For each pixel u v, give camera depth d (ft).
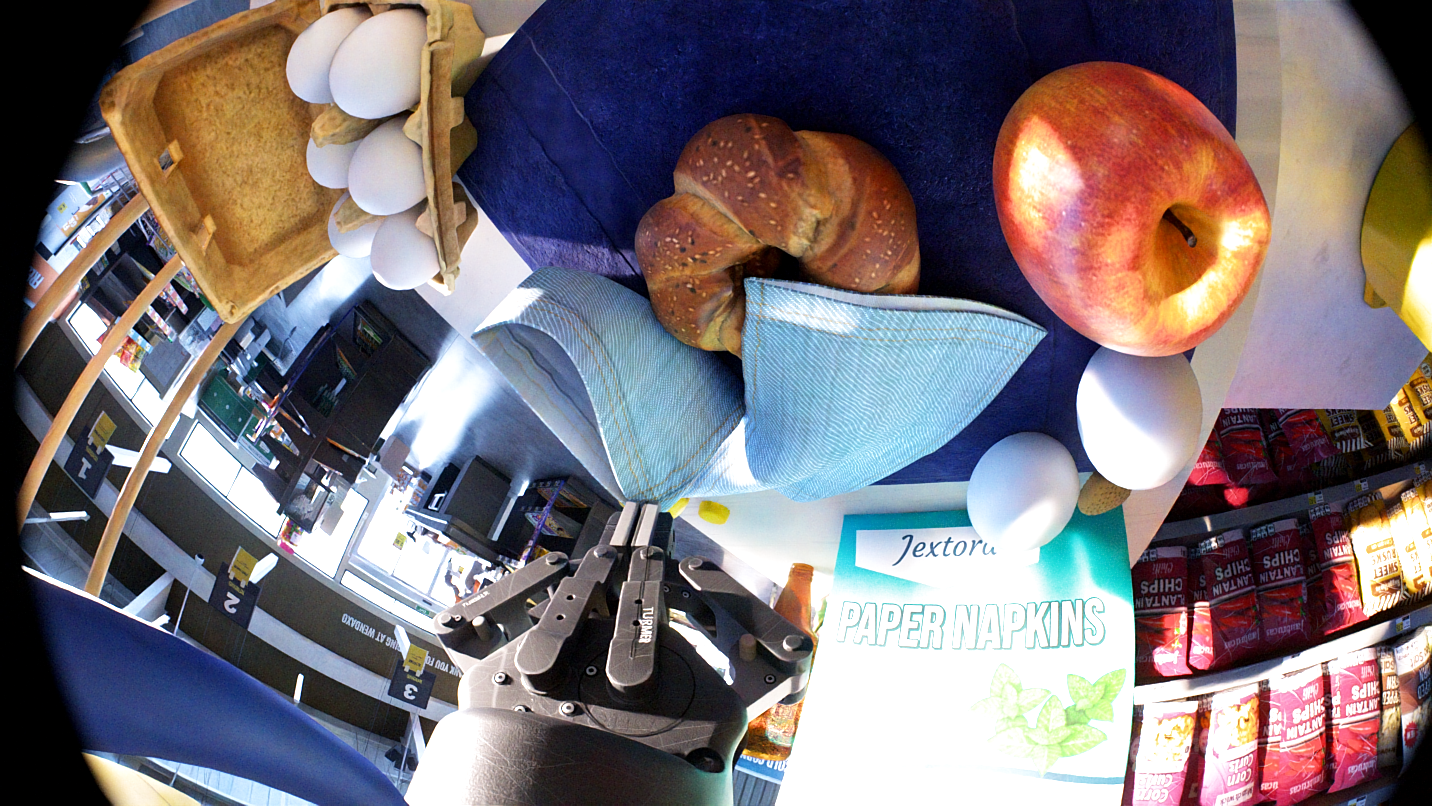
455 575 11.186
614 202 0.499
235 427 10.970
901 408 0.599
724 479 0.714
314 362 6.760
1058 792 0.427
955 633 0.776
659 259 0.436
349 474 5.340
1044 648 0.641
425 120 0.271
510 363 0.462
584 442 0.548
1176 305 0.166
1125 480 0.387
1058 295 0.235
